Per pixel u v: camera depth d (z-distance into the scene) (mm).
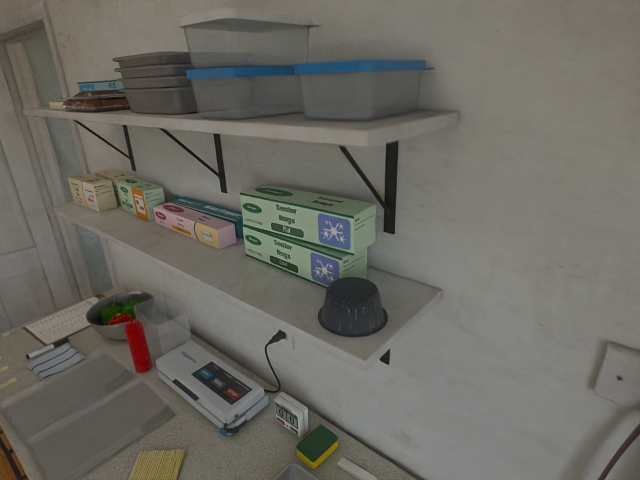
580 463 674
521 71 550
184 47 1018
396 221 764
